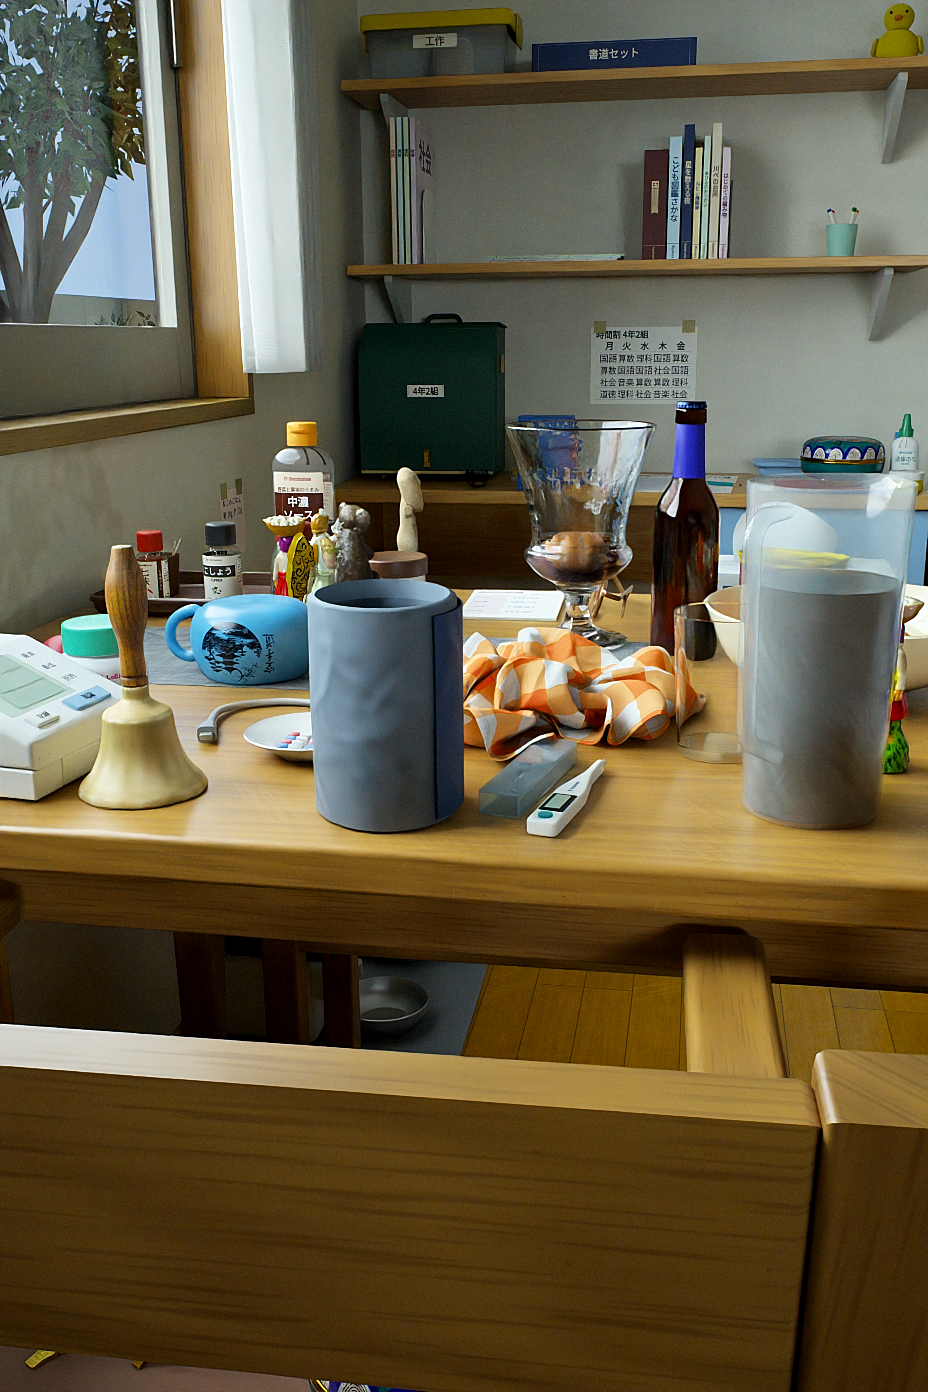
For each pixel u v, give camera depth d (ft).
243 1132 0.869
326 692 2.468
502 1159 0.846
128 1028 5.387
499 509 8.788
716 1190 0.831
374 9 8.170
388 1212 0.878
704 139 8.035
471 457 8.020
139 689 2.678
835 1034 6.165
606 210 8.247
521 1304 0.893
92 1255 0.933
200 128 6.102
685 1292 0.868
